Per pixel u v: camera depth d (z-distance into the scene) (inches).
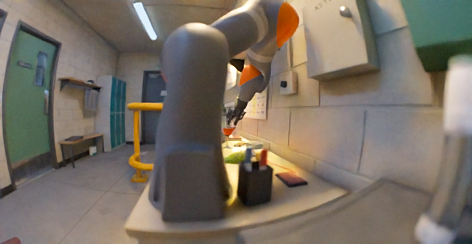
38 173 36.48
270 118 36.48
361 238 4.42
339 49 13.41
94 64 92.98
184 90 10.86
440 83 4.95
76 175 55.09
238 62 55.50
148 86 154.74
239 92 33.17
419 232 2.66
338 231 5.36
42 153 42.23
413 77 7.59
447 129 2.44
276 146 33.36
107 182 59.37
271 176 13.71
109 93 106.31
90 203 39.13
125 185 61.46
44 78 41.69
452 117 2.13
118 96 123.02
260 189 13.40
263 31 16.68
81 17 55.46
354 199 7.92
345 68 13.16
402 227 3.85
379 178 11.10
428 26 3.10
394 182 8.82
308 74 18.96
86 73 83.92
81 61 74.33
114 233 30.28
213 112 12.54
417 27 3.87
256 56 25.50
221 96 12.82
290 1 25.58
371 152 12.51
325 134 19.74
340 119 17.16
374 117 12.33
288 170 23.05
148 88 154.95
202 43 10.49
